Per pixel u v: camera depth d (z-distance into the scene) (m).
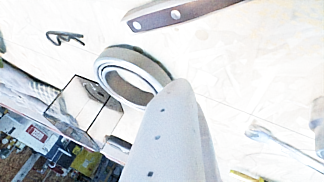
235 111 0.230
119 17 0.190
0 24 0.309
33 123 3.364
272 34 0.140
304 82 0.160
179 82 0.079
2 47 0.384
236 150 0.308
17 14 0.264
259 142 0.261
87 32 0.230
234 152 0.317
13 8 0.256
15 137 3.186
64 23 0.235
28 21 0.266
